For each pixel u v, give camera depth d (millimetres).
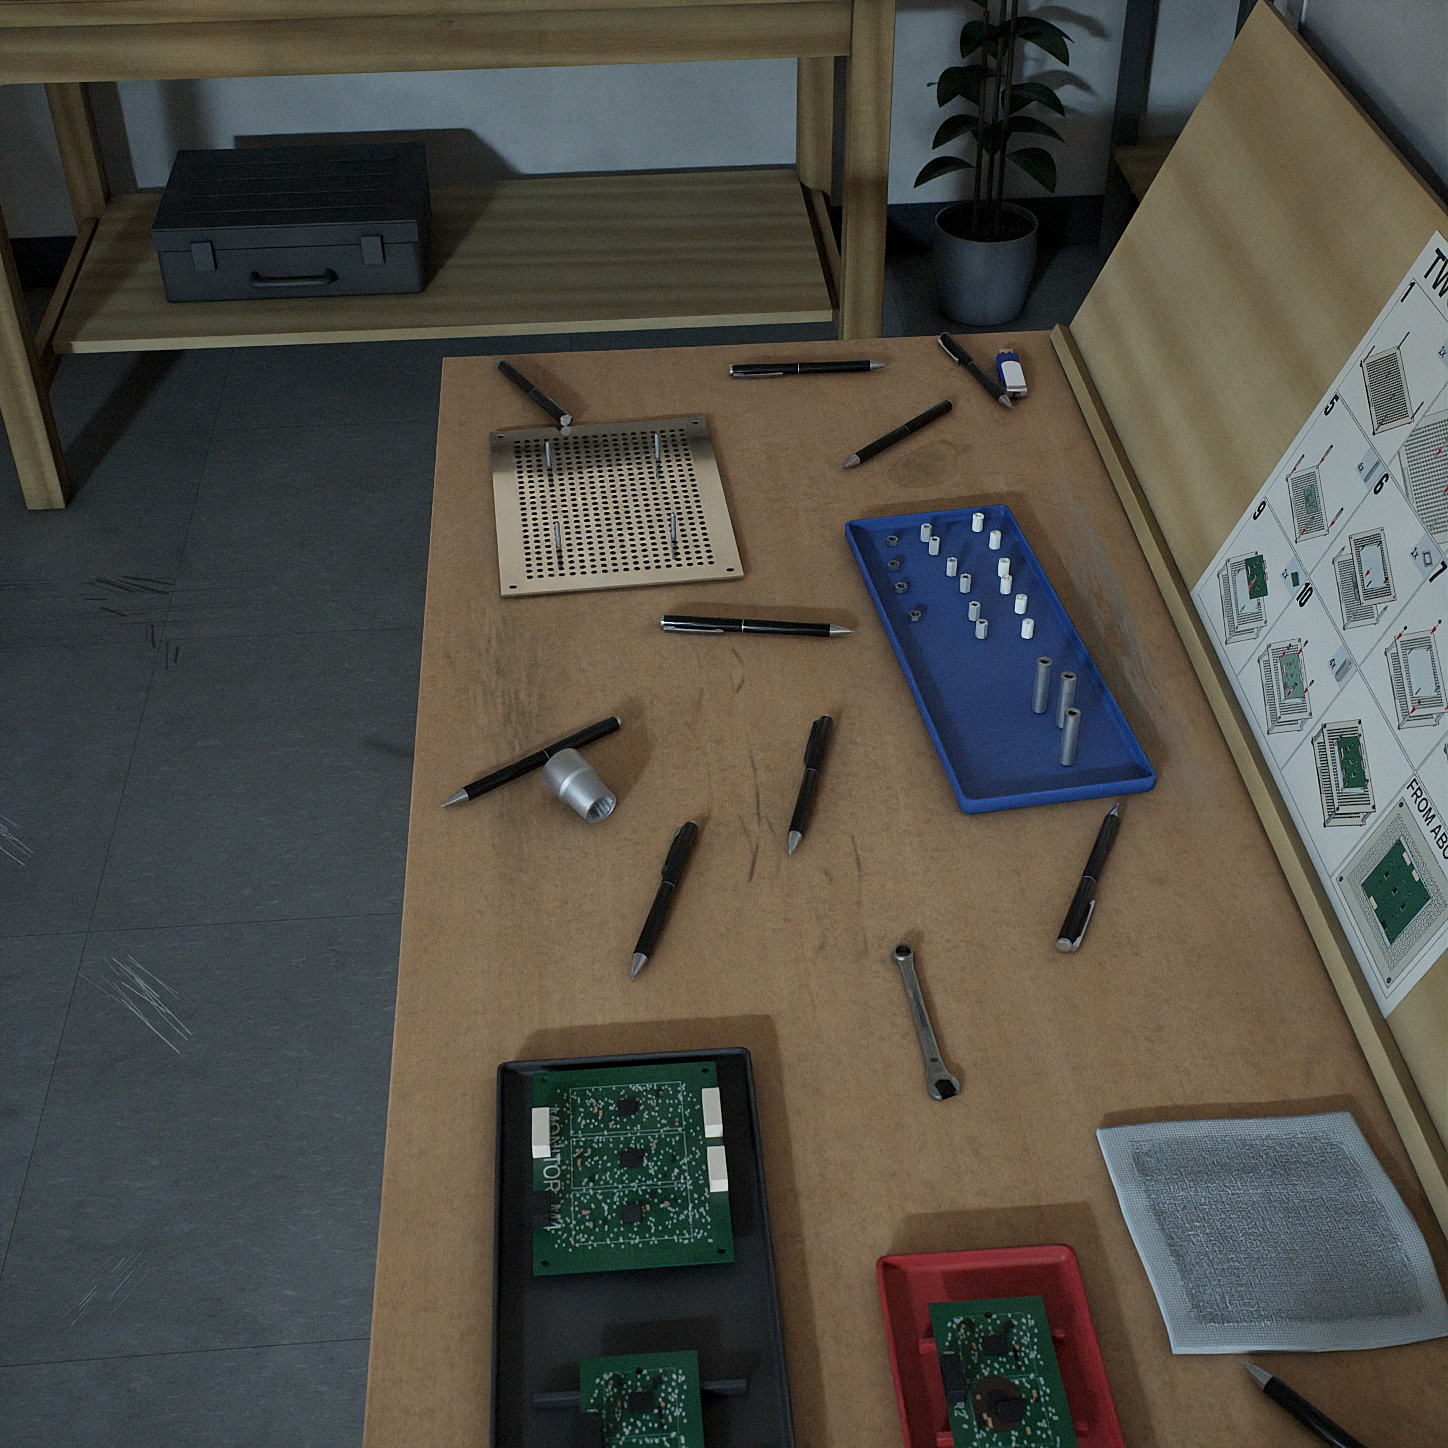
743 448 1645
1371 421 1297
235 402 3470
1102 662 1409
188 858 2544
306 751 2712
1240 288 1509
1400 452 1258
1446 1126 1054
